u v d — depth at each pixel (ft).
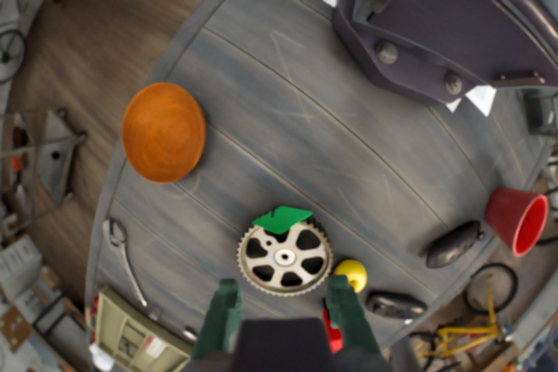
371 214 0.993
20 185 2.433
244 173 0.953
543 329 3.759
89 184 4.073
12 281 3.039
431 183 0.943
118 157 0.940
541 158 0.862
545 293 4.828
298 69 0.826
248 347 0.185
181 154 0.890
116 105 3.563
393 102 0.849
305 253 0.969
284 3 0.739
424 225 1.006
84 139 3.692
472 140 0.873
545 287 5.077
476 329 3.237
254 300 1.161
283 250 0.975
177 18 3.095
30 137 2.203
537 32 0.168
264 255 1.065
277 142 0.913
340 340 0.835
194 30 0.773
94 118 3.627
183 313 1.224
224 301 0.477
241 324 0.229
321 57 0.809
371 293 1.129
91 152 3.848
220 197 0.986
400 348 1.701
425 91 0.683
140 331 1.317
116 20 2.988
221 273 1.107
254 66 0.826
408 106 0.850
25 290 3.868
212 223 1.024
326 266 0.975
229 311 0.442
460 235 0.916
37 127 3.624
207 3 0.734
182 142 0.893
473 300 4.792
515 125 0.826
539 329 4.007
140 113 0.780
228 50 0.805
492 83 0.515
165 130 0.878
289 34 0.783
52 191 3.642
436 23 0.375
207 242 1.055
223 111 0.880
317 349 0.180
